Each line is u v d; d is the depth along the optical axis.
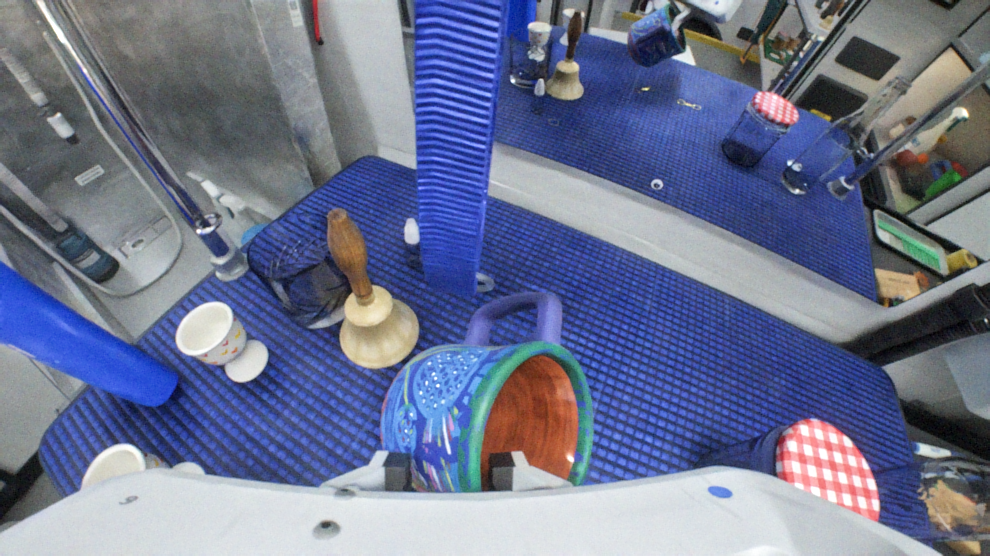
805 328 0.422
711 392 0.310
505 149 0.445
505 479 0.113
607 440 0.272
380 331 0.276
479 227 0.066
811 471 0.160
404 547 0.057
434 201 0.062
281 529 0.057
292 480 0.223
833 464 0.162
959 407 0.359
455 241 0.068
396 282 0.357
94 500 0.050
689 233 0.409
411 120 0.474
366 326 0.264
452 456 0.105
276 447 0.237
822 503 0.057
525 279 0.380
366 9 0.345
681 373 0.320
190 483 0.066
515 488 0.111
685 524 0.062
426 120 0.051
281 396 0.264
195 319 0.230
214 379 0.263
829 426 0.178
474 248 0.069
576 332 0.342
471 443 0.101
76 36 0.135
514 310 0.173
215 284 0.328
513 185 0.495
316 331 0.310
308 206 0.423
